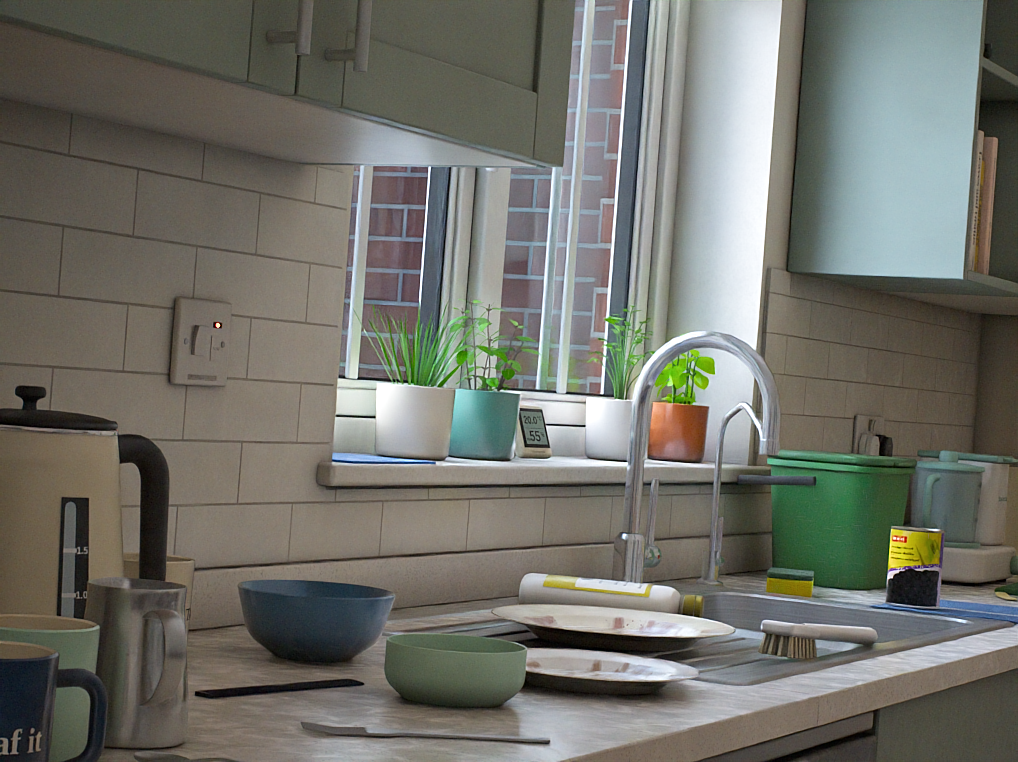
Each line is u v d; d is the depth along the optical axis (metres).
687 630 2.393
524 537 2.778
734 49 3.478
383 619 1.999
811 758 2.057
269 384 2.261
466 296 2.971
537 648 2.064
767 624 2.274
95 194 1.999
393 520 2.494
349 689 1.833
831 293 3.697
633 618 2.451
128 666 1.479
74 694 1.358
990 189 3.608
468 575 2.632
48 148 1.938
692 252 3.500
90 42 1.521
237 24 1.656
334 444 2.679
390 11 1.855
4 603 1.599
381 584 2.458
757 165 3.451
